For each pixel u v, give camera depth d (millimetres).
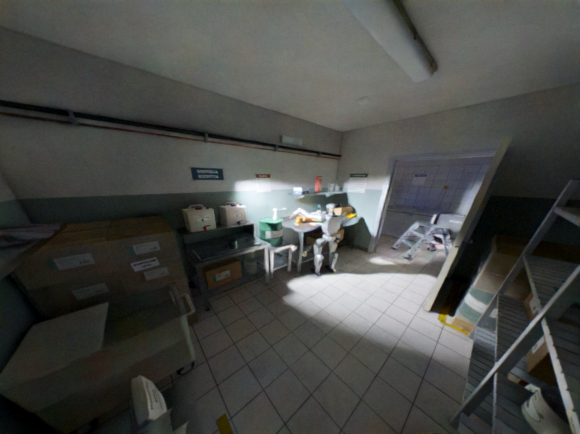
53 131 1107
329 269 2414
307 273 2334
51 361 690
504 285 1185
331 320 1562
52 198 1190
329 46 1016
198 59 1141
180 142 1539
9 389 606
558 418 495
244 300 1806
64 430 768
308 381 1089
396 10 755
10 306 818
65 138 1145
